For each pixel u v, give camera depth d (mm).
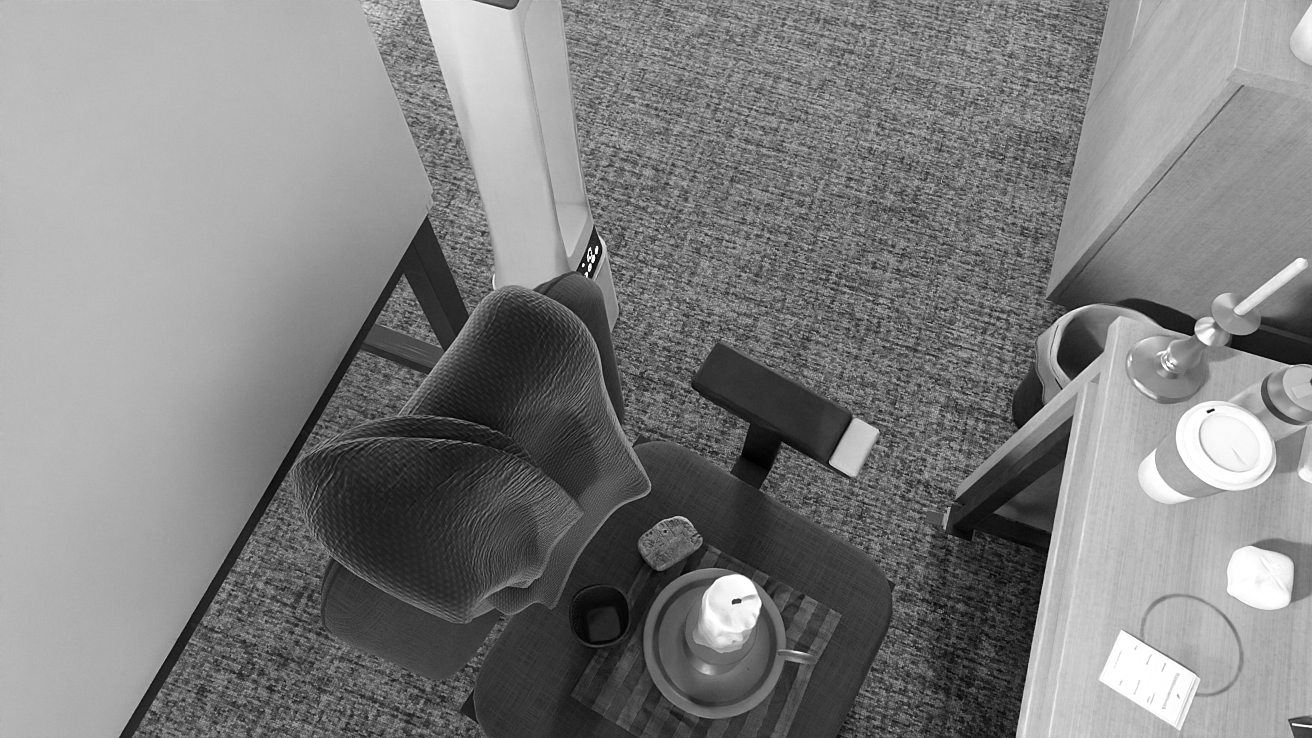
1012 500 1763
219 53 757
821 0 2386
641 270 2069
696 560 1318
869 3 2383
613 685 1251
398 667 1730
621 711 1238
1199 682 1016
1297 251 1596
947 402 1948
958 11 2374
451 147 2197
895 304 2039
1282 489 1103
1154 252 1717
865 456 1189
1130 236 1700
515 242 1547
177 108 734
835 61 2308
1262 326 1689
